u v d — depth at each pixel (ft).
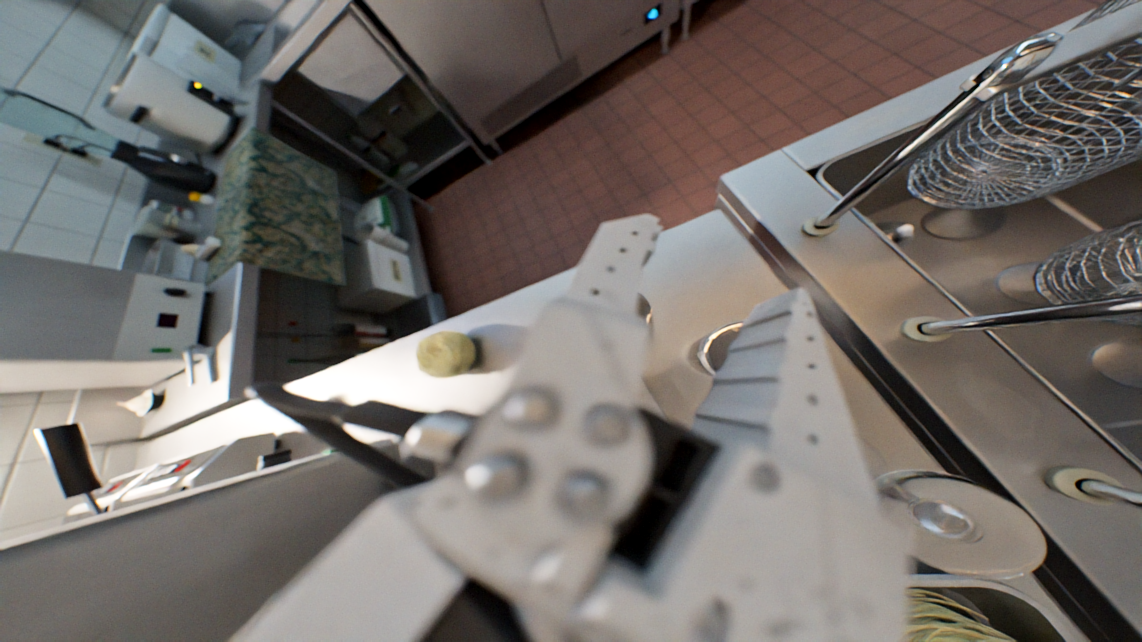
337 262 3.068
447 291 5.229
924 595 0.472
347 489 0.808
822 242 0.845
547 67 4.078
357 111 4.247
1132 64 0.426
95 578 0.452
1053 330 1.114
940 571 0.499
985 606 0.465
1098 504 0.558
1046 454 0.596
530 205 4.867
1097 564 0.544
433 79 3.864
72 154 2.730
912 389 0.706
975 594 0.470
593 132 4.661
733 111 3.752
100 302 1.809
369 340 3.958
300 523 0.689
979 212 1.257
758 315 0.222
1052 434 0.599
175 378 2.254
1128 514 0.542
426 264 5.662
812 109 3.354
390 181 5.065
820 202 0.871
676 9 3.873
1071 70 0.740
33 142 2.556
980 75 0.402
